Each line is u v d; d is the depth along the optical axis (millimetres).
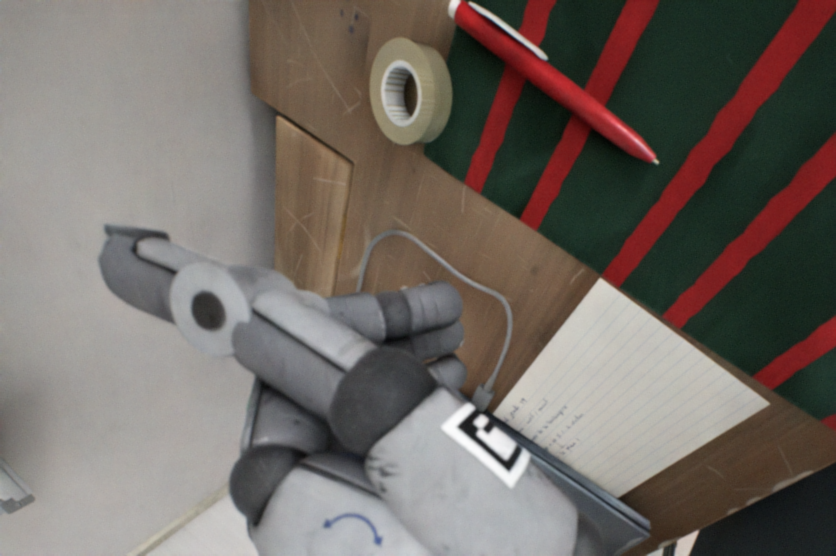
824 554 251
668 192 217
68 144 256
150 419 461
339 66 265
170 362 434
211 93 306
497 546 71
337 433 80
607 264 252
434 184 278
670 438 298
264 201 406
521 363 326
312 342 77
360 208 318
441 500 71
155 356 413
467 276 306
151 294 81
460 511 71
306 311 80
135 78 263
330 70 270
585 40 200
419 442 73
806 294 213
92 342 349
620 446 324
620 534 351
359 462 83
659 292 247
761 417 259
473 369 354
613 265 251
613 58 198
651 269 242
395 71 236
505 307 300
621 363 284
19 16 209
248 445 86
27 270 279
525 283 286
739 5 170
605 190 231
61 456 394
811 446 254
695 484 310
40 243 276
